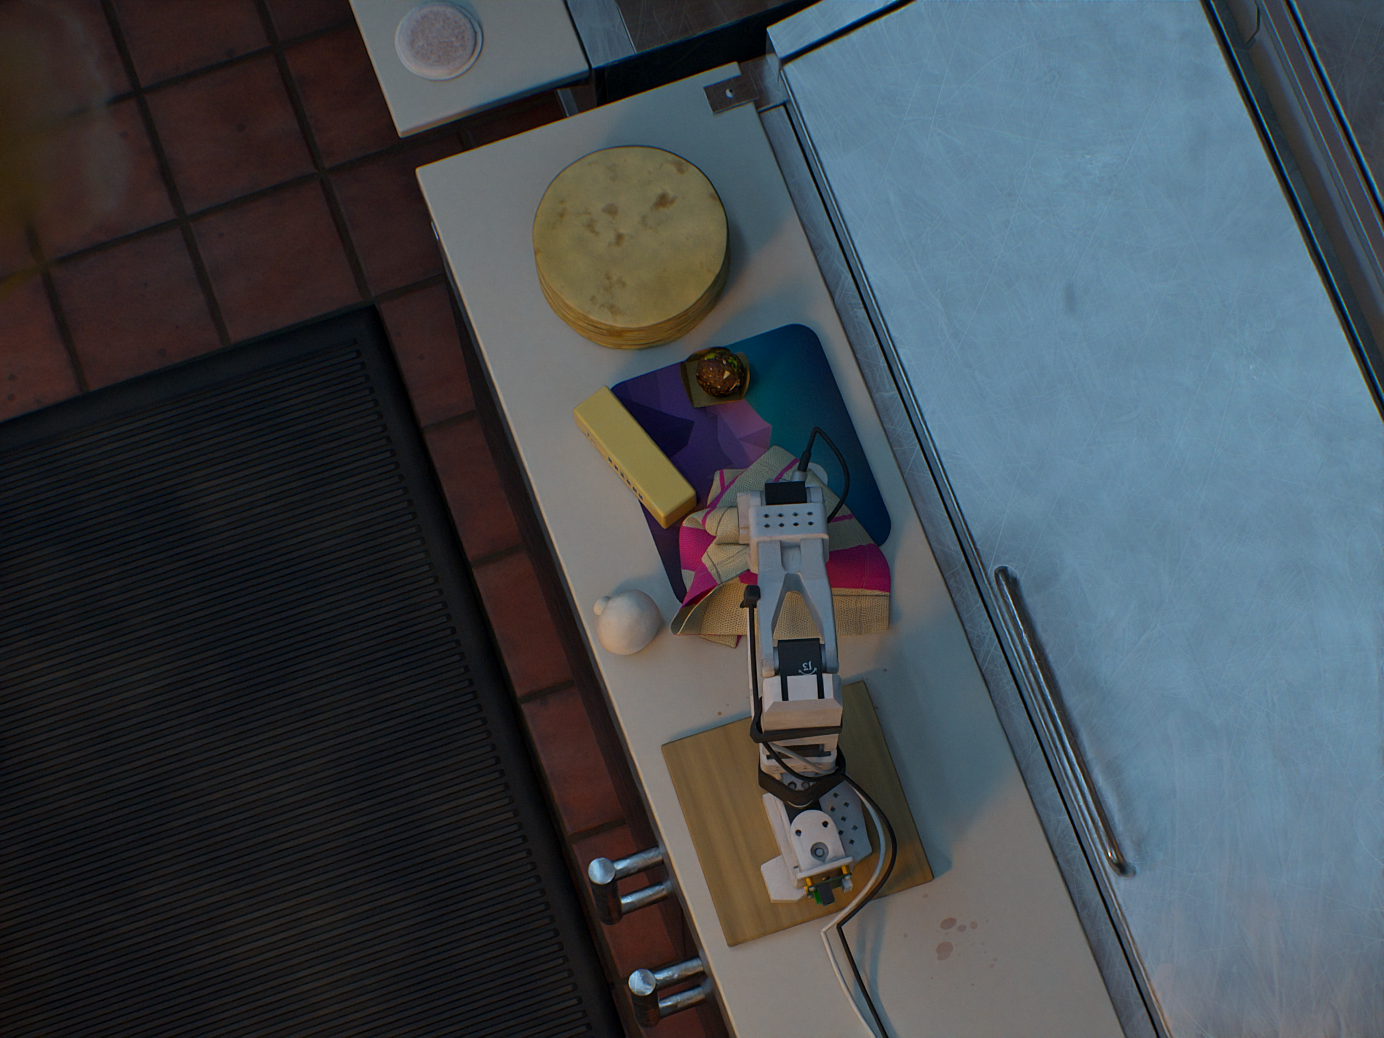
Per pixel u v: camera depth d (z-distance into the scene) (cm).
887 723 234.3
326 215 340.1
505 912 322.1
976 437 234.9
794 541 213.9
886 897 231.3
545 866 323.2
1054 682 231.2
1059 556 232.0
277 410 334.0
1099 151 234.0
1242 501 228.1
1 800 323.9
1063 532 232.1
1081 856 233.8
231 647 328.0
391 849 323.4
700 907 230.9
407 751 325.8
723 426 239.0
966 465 234.9
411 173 341.3
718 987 229.9
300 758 325.4
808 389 239.7
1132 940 227.7
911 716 234.5
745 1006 229.3
